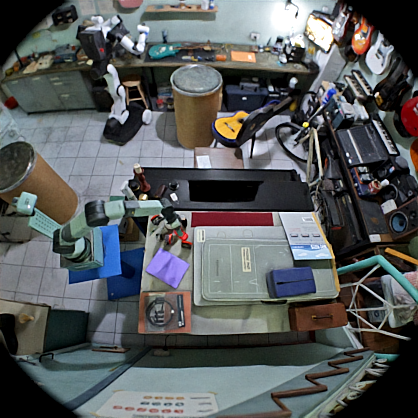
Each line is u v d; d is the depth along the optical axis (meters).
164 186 1.614
